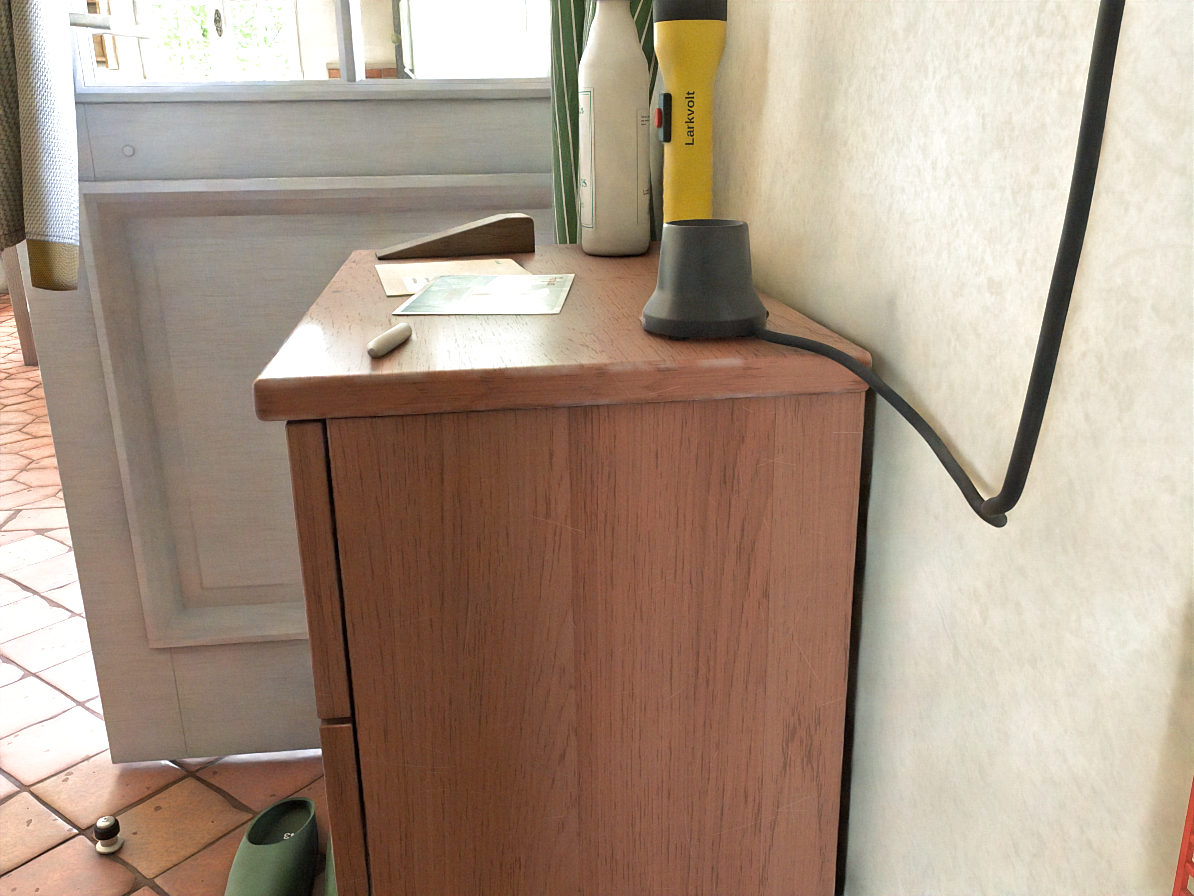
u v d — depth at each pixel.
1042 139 0.407
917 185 0.519
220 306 1.398
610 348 0.549
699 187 0.666
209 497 1.476
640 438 0.537
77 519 1.458
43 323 1.374
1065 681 0.412
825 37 0.635
